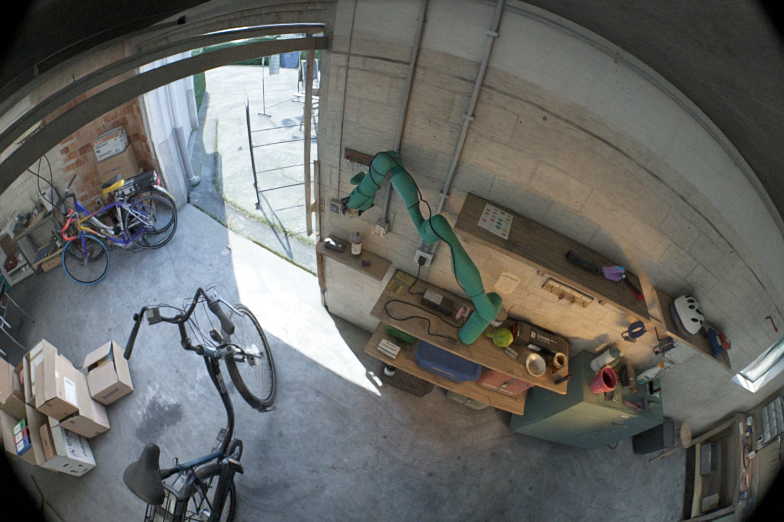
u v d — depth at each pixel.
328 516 1.140
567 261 0.889
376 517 1.187
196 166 3.494
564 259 0.894
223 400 1.113
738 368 0.722
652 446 1.285
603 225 0.894
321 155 1.325
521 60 0.685
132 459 0.902
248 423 1.473
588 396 1.115
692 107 0.439
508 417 1.807
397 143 1.056
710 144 0.456
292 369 1.845
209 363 1.000
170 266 2.190
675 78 0.378
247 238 2.669
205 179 3.285
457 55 0.761
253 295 2.215
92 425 0.793
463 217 0.949
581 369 1.260
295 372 1.834
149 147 2.049
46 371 0.556
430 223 0.980
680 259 0.761
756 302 0.513
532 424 1.471
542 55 0.642
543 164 0.879
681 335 0.706
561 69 0.642
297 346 1.986
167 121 2.174
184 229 2.566
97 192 1.954
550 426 1.410
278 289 2.315
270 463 1.317
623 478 1.292
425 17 0.705
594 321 1.190
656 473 1.222
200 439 1.267
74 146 1.392
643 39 0.310
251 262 2.459
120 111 1.666
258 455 1.333
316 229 1.688
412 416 1.755
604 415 1.109
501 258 1.221
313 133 4.716
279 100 6.095
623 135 0.662
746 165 0.363
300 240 2.788
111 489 0.608
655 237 0.790
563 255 0.910
